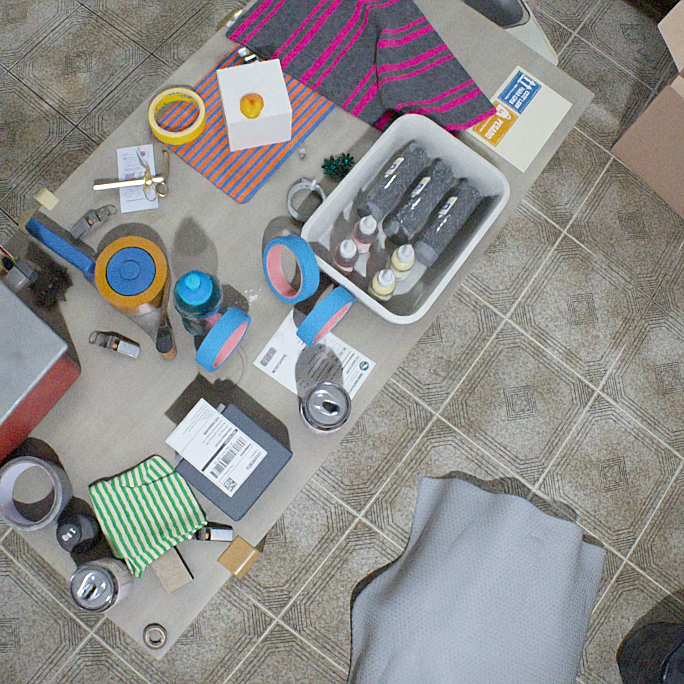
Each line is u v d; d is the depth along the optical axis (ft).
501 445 5.893
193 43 7.047
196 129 3.689
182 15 7.160
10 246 3.519
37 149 6.583
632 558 5.603
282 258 3.570
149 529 3.067
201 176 3.694
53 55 6.940
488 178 3.579
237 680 5.166
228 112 3.469
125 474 3.153
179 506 3.139
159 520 3.100
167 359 3.342
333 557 5.533
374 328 3.477
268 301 3.495
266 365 3.391
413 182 3.728
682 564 5.593
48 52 6.951
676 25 5.440
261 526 3.145
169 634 2.959
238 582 5.429
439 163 3.658
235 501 2.945
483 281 6.367
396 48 3.986
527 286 6.376
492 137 3.855
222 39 3.983
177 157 3.724
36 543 3.054
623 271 6.471
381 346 3.450
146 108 3.813
